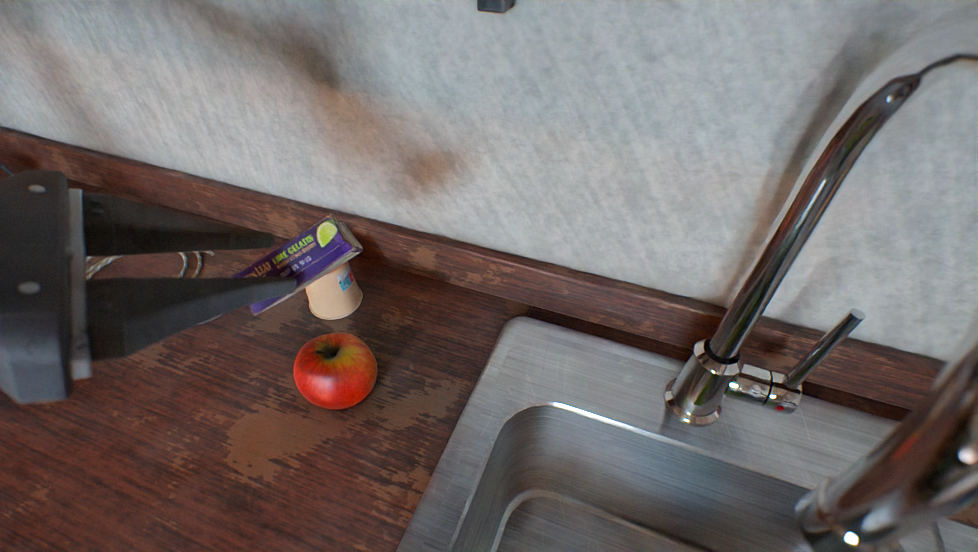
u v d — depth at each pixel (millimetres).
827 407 436
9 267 185
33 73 599
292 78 459
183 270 562
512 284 519
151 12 466
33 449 399
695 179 382
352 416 427
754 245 403
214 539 350
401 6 373
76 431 412
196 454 398
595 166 406
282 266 271
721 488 426
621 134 379
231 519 360
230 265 576
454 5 358
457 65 389
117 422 419
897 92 201
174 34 474
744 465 397
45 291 182
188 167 616
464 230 515
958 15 158
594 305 496
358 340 420
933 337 402
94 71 555
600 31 334
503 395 442
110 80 556
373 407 434
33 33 548
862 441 413
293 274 273
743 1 294
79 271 214
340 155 505
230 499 371
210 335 494
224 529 355
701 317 455
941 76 181
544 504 534
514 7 344
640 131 372
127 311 198
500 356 474
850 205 353
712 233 410
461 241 528
